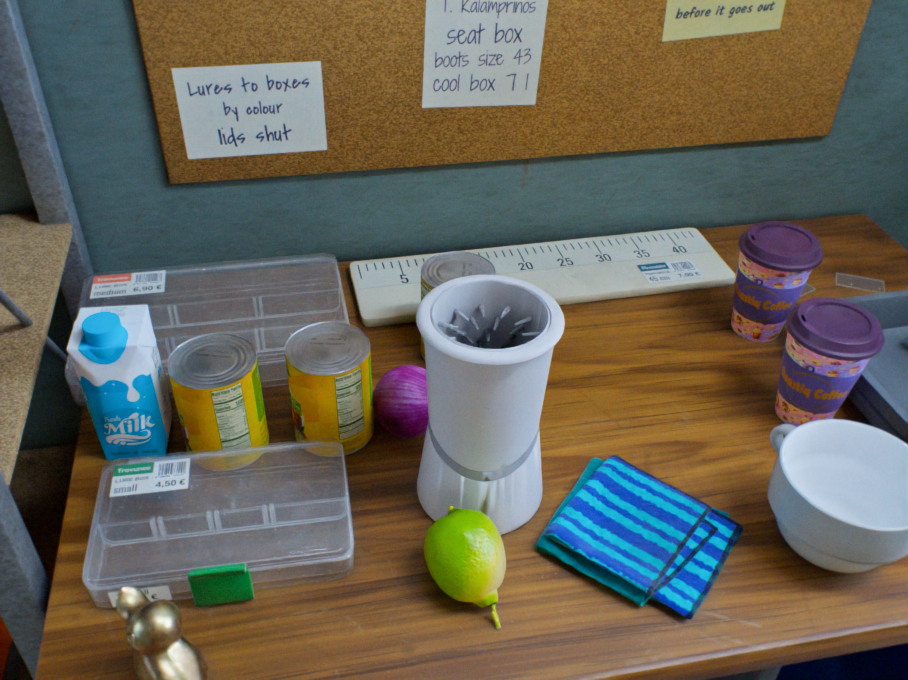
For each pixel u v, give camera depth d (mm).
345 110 950
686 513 745
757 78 1028
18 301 821
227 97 914
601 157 1060
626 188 1095
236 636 663
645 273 1042
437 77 947
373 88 941
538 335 679
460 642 663
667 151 1074
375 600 690
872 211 1201
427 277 868
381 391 814
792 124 1078
